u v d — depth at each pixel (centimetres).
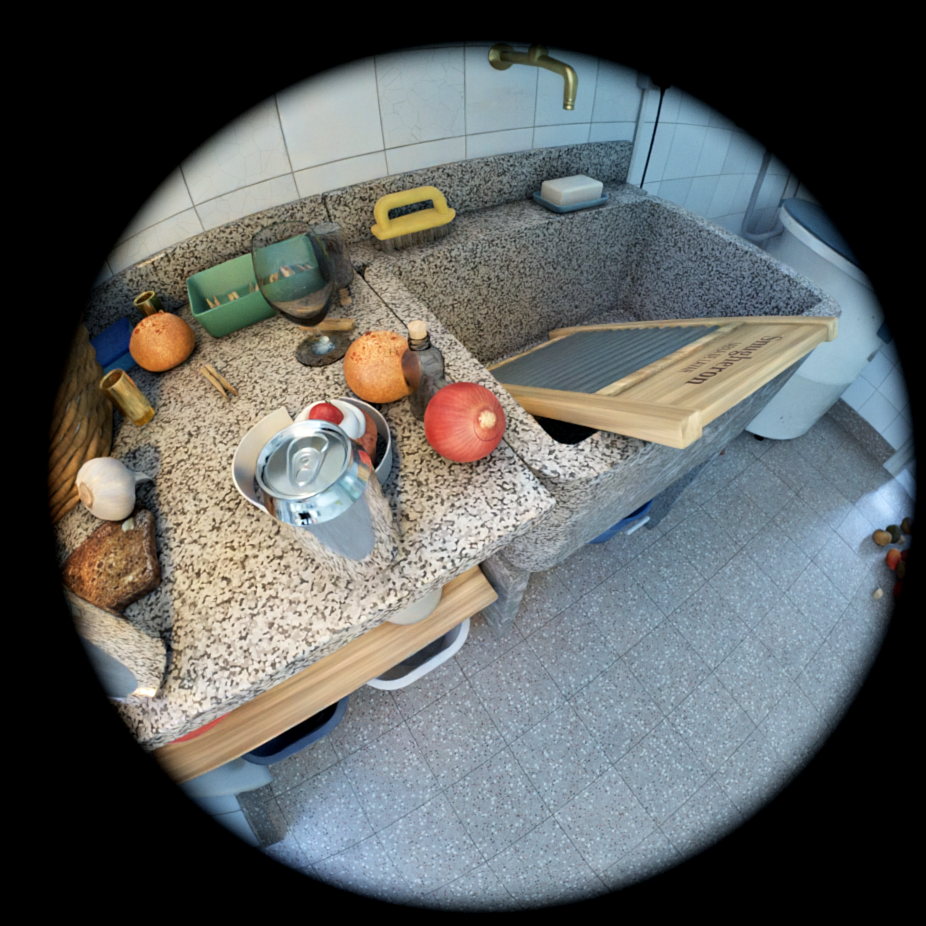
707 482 138.7
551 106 60.8
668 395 34.7
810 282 57.3
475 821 84.1
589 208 68.3
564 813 84.9
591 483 36.2
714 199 105.1
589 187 65.8
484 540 31.2
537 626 110.9
